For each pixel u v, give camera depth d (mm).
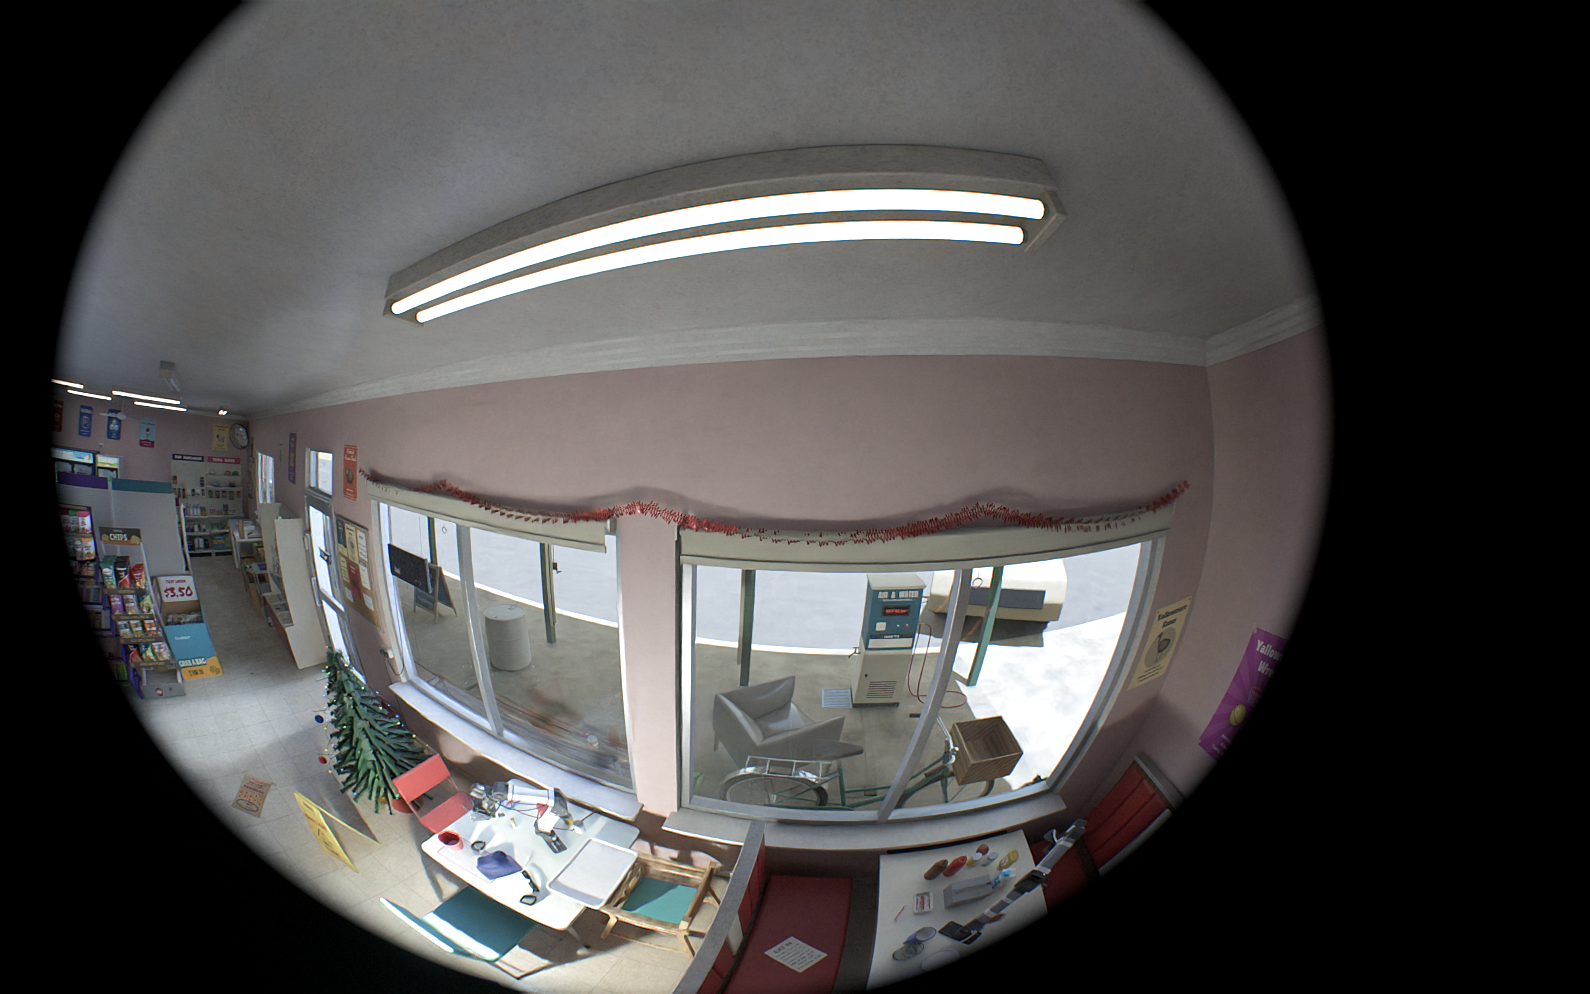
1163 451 625
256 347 883
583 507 1275
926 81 221
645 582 1175
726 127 349
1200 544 466
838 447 1038
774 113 319
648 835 1016
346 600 1905
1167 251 278
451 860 423
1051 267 519
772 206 394
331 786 685
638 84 278
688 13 182
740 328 1083
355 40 104
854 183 368
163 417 2062
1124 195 236
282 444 2759
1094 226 342
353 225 427
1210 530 441
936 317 897
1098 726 499
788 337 1066
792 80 264
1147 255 328
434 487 1560
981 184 310
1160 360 639
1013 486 852
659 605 1151
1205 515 475
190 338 568
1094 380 771
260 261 403
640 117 331
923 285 728
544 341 1233
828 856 739
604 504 1250
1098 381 764
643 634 1156
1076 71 103
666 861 687
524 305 905
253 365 1113
